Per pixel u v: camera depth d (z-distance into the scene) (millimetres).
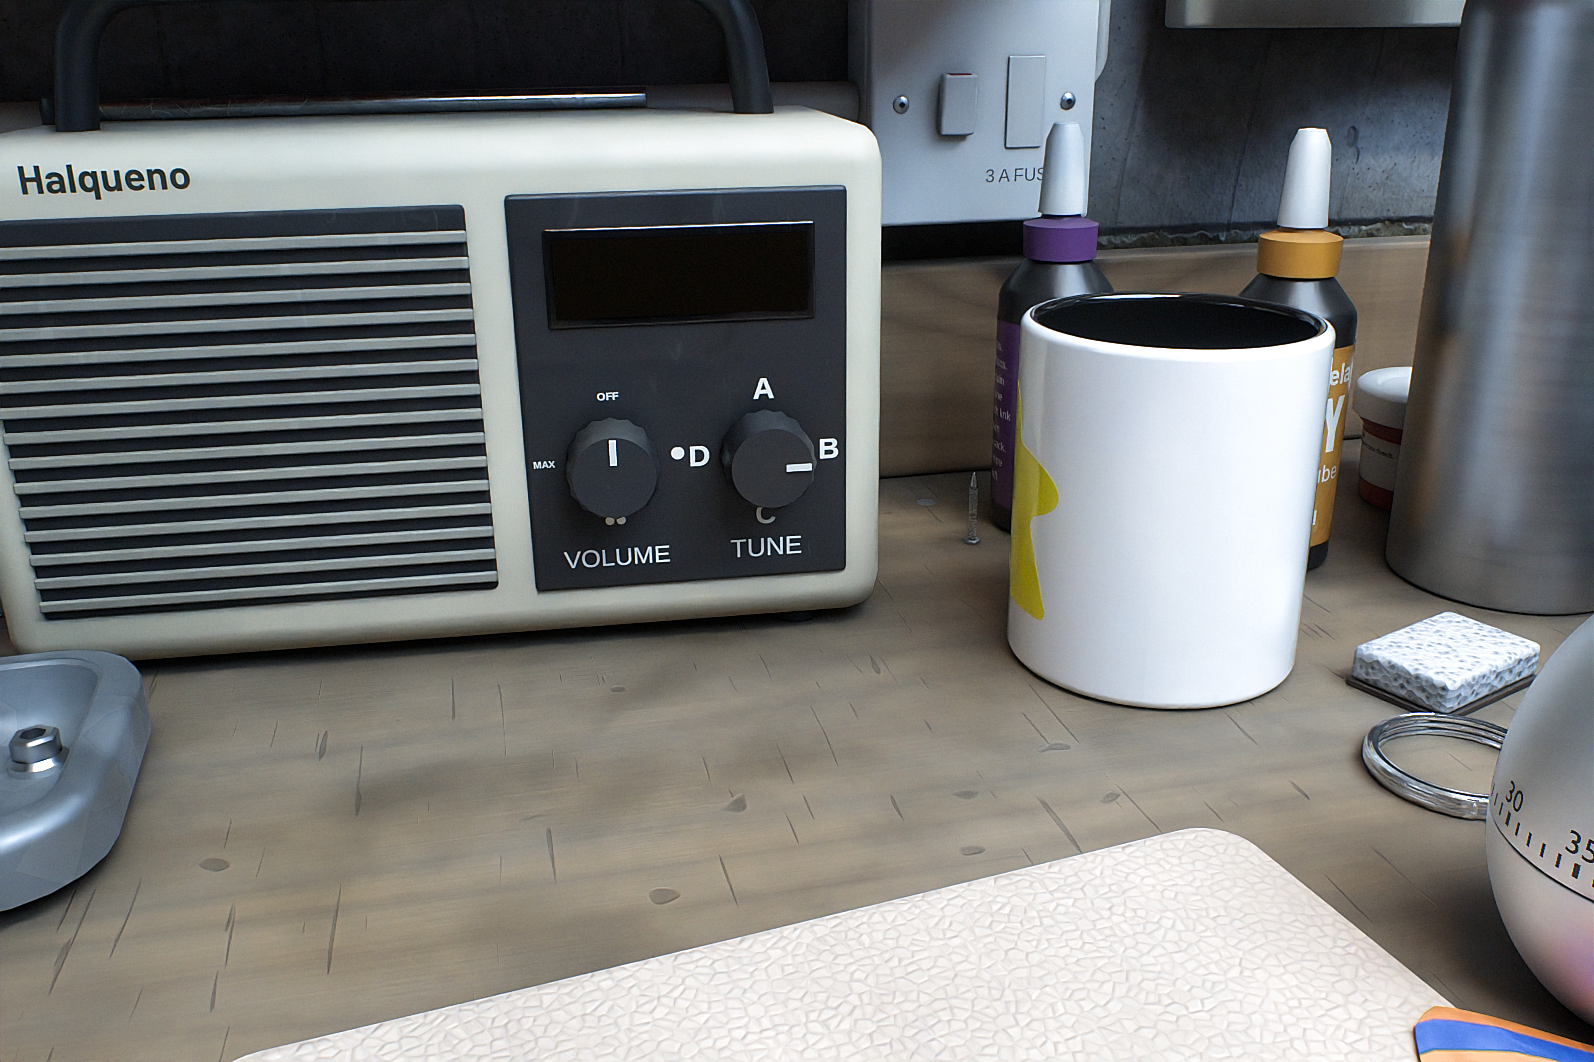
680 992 255
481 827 316
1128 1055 238
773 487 378
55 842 282
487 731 359
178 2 369
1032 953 265
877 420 400
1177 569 350
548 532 389
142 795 331
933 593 443
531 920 283
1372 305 577
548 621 401
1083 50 499
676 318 373
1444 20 523
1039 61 495
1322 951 264
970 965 262
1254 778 333
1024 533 379
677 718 365
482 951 274
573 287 365
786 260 372
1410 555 443
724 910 286
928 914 277
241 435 366
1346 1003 250
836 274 377
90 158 340
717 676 388
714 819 319
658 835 313
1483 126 393
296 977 267
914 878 296
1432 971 265
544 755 347
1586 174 376
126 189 341
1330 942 267
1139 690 364
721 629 418
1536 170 383
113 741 313
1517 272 393
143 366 355
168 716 369
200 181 344
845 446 395
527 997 254
